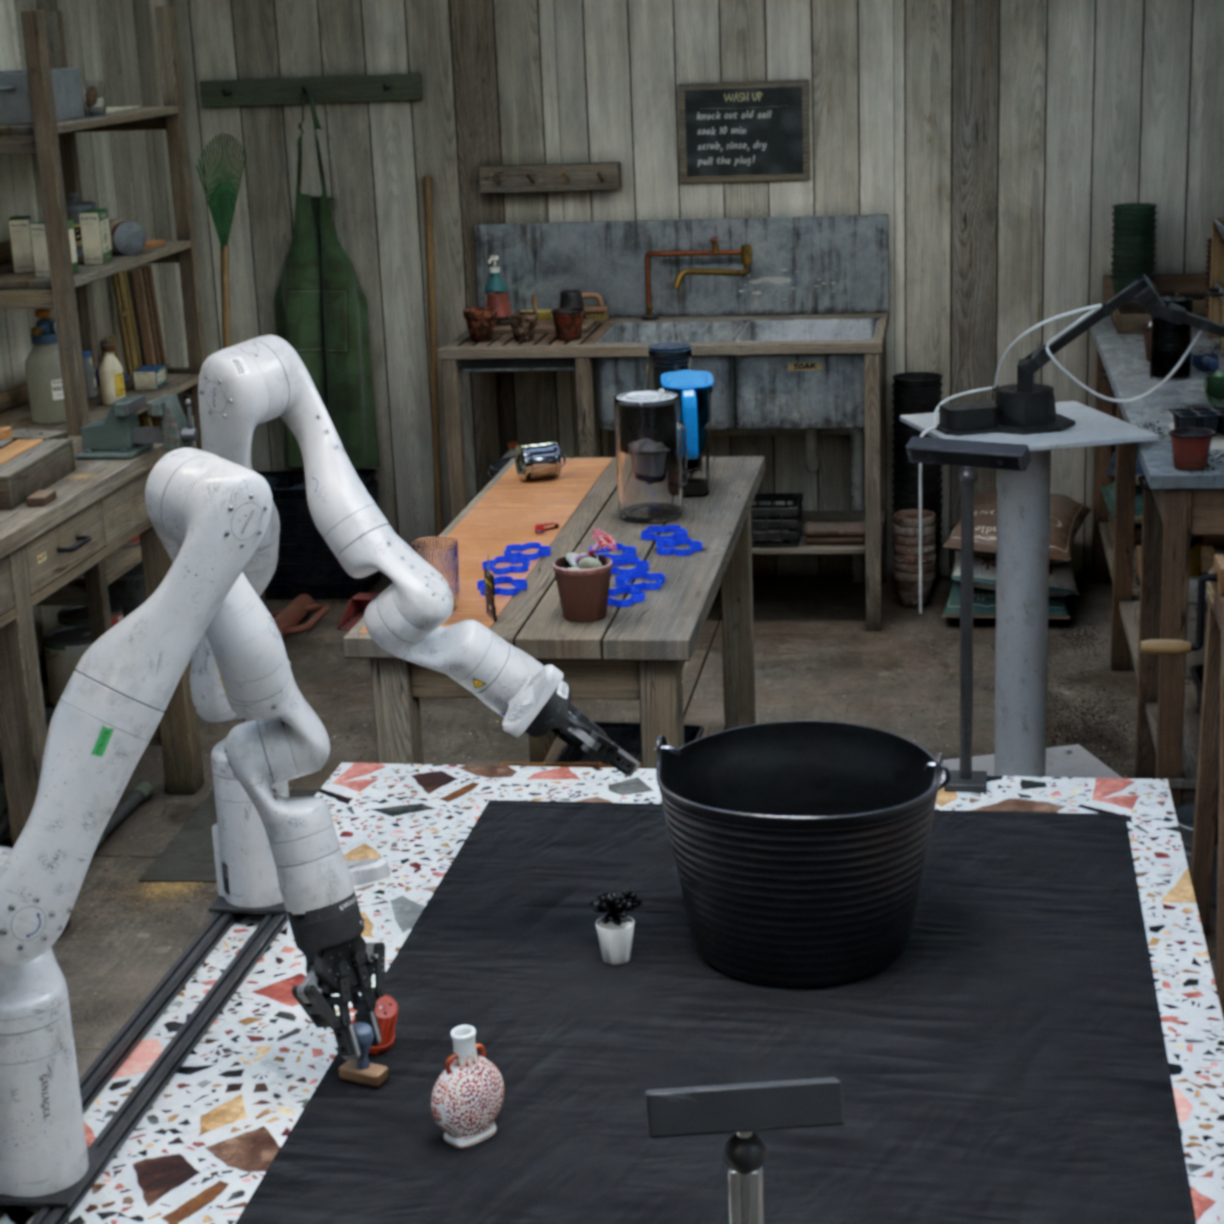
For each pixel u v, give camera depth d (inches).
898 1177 81.02
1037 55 250.90
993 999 94.85
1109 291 255.70
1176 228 254.00
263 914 107.02
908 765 101.67
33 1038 78.67
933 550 254.87
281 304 272.20
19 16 222.46
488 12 259.22
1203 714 157.46
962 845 111.90
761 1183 54.00
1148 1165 81.13
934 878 107.93
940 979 96.97
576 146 262.13
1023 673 190.01
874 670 234.27
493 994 97.31
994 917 103.15
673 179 261.45
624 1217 79.12
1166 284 254.46
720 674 235.08
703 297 263.46
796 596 264.02
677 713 138.42
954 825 114.60
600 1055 91.30
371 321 272.35
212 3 264.05
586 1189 81.08
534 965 100.06
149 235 258.53
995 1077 88.11
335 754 214.92
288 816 86.80
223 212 249.72
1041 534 186.83
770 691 228.70
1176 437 170.67
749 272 261.73
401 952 102.01
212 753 104.39
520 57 260.14
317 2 262.25
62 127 197.35
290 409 94.92
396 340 272.54
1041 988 95.70
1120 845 111.06
